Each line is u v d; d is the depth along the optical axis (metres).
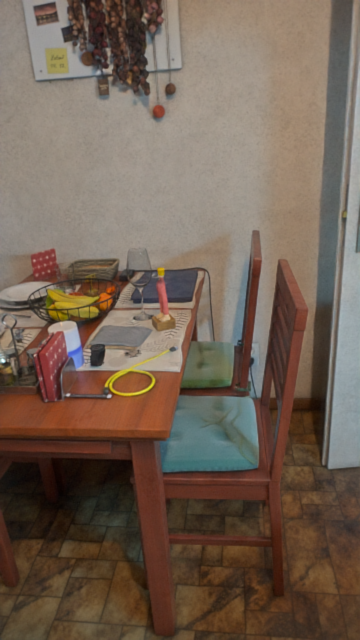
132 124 1.854
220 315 2.134
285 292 1.191
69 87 1.827
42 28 1.740
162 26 1.692
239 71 1.737
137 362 1.241
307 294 2.047
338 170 1.832
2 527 1.391
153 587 1.223
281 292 1.262
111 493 1.823
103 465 1.978
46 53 1.770
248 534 1.602
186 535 1.351
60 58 1.772
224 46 1.711
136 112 1.834
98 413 1.033
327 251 1.962
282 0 1.635
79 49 1.701
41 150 1.935
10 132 1.921
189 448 1.296
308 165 1.838
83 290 1.839
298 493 1.761
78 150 1.917
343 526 1.607
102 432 0.985
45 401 1.086
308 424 2.152
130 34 1.654
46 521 1.712
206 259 2.037
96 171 1.943
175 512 1.713
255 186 1.893
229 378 1.653
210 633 1.299
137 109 1.830
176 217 1.980
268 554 1.523
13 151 1.950
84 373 1.208
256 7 1.652
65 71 1.787
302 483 1.808
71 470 1.962
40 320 1.563
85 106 1.847
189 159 1.881
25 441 1.047
